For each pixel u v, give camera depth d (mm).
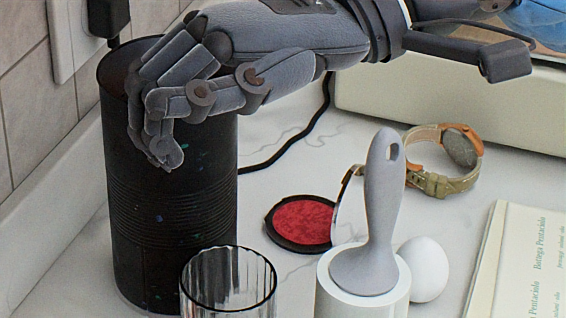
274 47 567
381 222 615
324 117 972
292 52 568
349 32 581
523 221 786
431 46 571
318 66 577
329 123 962
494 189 849
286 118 977
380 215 611
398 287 628
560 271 732
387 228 620
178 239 715
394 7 581
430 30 592
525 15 608
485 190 849
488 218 801
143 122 594
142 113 592
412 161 896
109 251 833
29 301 790
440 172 878
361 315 620
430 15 585
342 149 924
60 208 817
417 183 855
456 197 846
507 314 702
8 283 764
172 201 699
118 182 718
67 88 820
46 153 809
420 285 718
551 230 773
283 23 575
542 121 855
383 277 626
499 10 598
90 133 840
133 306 769
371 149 594
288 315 748
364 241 811
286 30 572
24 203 763
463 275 763
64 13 775
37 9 756
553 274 730
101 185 877
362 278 629
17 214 757
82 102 848
